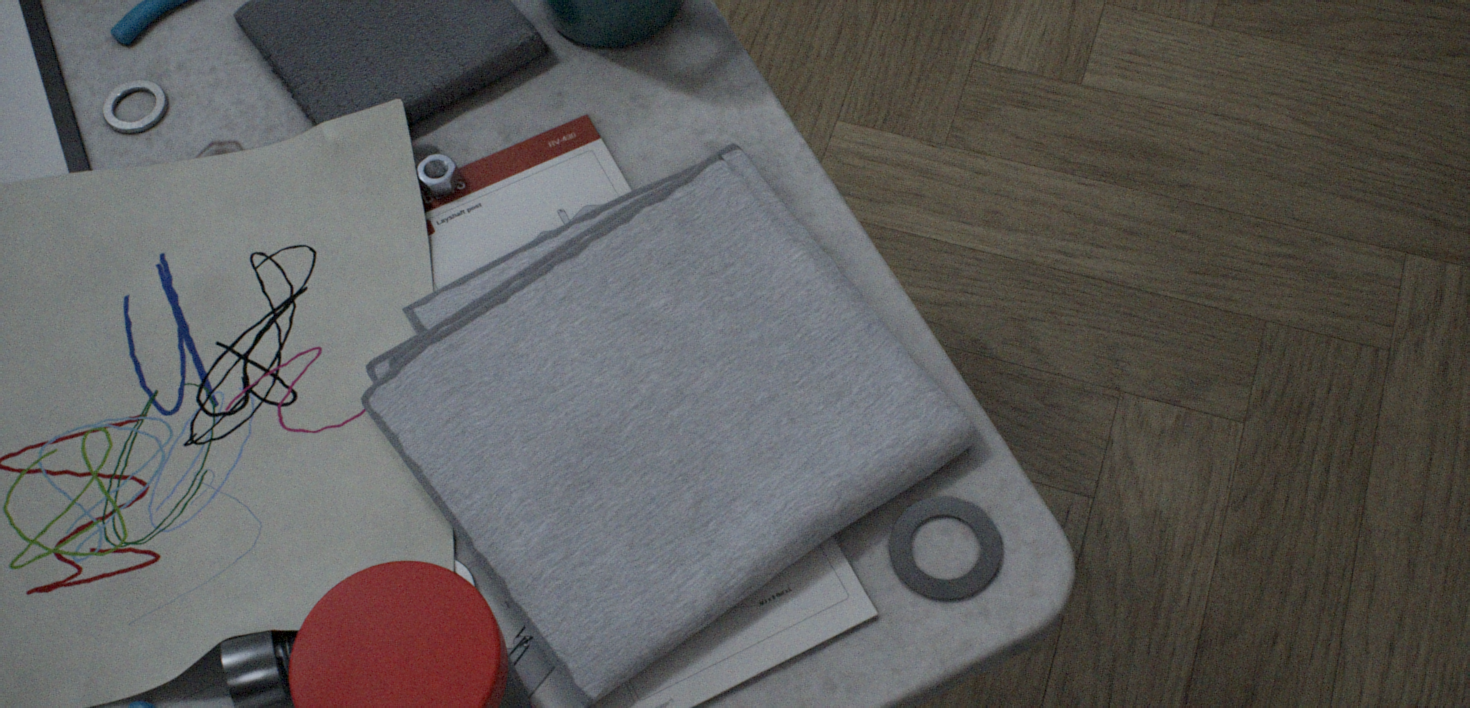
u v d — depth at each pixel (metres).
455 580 0.610
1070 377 1.592
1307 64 1.761
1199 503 1.522
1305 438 1.549
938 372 0.755
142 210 0.819
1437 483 1.521
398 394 0.749
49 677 0.701
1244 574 1.486
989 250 1.666
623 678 0.678
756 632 0.696
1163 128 1.729
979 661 0.691
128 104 0.854
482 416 0.737
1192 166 1.704
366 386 0.762
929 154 1.727
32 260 0.804
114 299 0.793
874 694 0.683
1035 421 1.571
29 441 0.757
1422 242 1.647
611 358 0.748
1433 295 1.617
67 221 0.814
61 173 0.830
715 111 0.834
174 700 0.694
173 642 0.703
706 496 0.713
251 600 0.712
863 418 0.729
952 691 1.447
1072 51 1.785
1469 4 1.791
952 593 0.701
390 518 0.729
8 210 0.820
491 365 0.749
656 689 0.686
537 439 0.730
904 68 1.784
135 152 0.838
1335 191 1.681
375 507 0.732
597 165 0.817
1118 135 1.728
